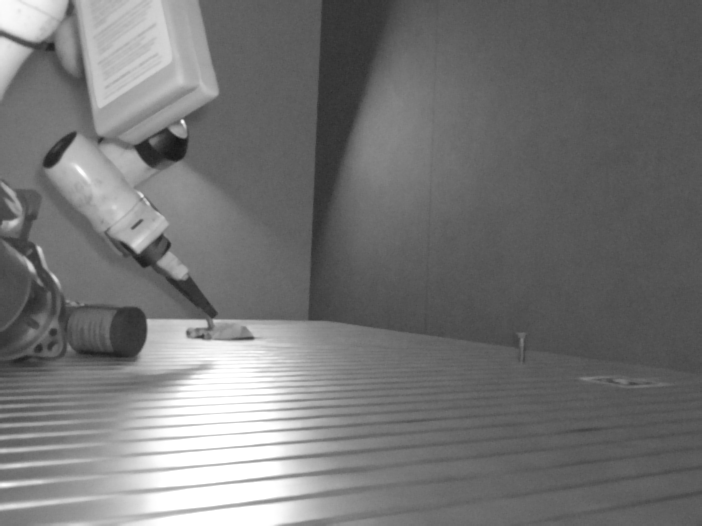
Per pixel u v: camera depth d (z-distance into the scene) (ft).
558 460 1.884
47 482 1.533
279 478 1.635
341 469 1.717
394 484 1.611
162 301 8.196
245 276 8.696
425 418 2.392
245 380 3.081
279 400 2.622
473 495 1.542
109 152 3.718
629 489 1.635
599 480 1.718
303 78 9.072
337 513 1.387
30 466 1.618
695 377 3.856
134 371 3.209
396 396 2.823
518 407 2.682
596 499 1.547
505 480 1.671
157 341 4.616
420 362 4.046
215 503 1.416
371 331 6.323
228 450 1.847
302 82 9.066
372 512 1.408
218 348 4.346
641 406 2.818
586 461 1.906
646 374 3.906
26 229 3.217
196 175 8.388
